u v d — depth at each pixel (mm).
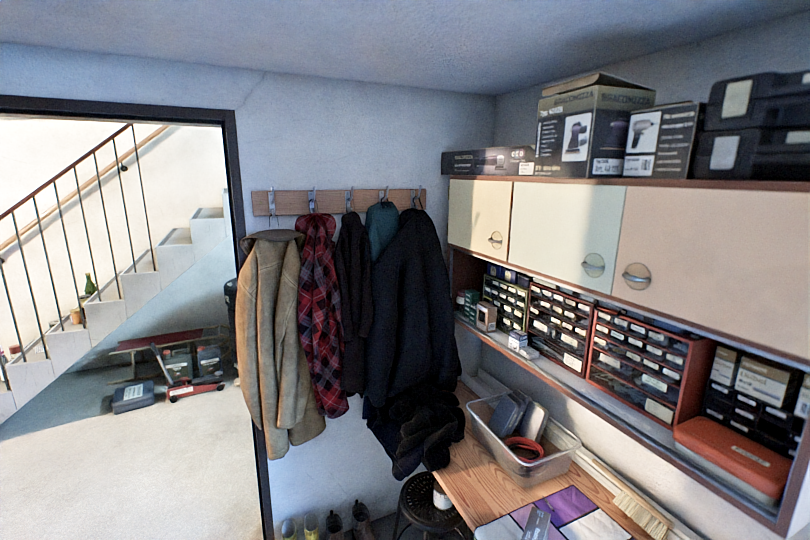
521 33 977
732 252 713
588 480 1381
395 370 1624
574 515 1239
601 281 975
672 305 821
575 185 1021
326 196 1537
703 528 1125
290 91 1414
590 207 985
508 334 1496
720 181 726
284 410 1477
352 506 1960
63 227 2493
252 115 1379
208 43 1073
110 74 1191
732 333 725
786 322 652
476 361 2098
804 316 630
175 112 1274
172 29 968
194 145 3522
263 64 1281
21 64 1103
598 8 825
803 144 634
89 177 3254
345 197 1568
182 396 3098
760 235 673
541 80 1472
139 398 2971
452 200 1589
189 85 1282
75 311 2704
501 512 1248
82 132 3171
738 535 1044
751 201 680
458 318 1656
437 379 1770
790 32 857
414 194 1696
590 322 1137
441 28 947
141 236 3505
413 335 1558
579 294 1166
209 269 3806
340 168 1554
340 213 1595
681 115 801
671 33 969
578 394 1100
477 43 1055
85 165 3226
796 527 695
